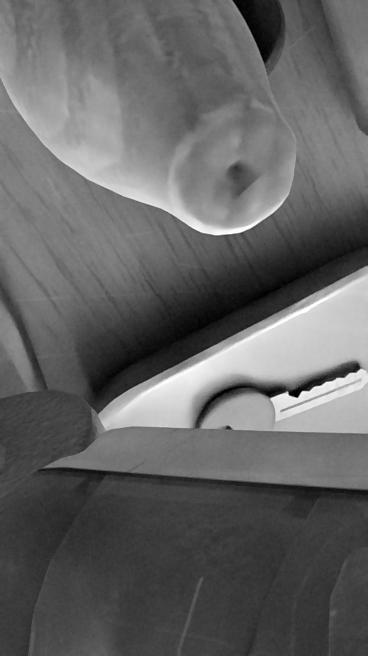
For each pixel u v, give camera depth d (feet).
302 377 1.143
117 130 0.353
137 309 1.035
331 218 1.068
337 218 1.071
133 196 0.377
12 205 0.926
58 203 0.942
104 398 1.016
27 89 0.390
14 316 0.939
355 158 1.041
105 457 0.166
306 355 1.128
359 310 1.124
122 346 1.051
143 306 1.036
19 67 0.393
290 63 0.958
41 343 1.012
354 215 1.078
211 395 1.106
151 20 0.357
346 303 1.112
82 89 0.362
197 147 0.331
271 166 0.345
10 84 0.408
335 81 0.986
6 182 0.912
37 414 0.191
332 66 0.976
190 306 1.058
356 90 0.943
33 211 0.937
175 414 1.100
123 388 1.006
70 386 1.052
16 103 0.412
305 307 1.024
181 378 1.078
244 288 1.072
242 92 0.339
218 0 0.376
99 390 1.068
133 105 0.348
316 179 1.036
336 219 1.072
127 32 0.357
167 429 0.170
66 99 0.369
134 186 0.361
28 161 0.910
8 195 0.919
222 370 1.094
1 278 0.959
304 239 1.069
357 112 0.970
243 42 0.366
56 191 0.935
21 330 0.950
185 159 0.332
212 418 1.104
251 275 1.067
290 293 1.043
